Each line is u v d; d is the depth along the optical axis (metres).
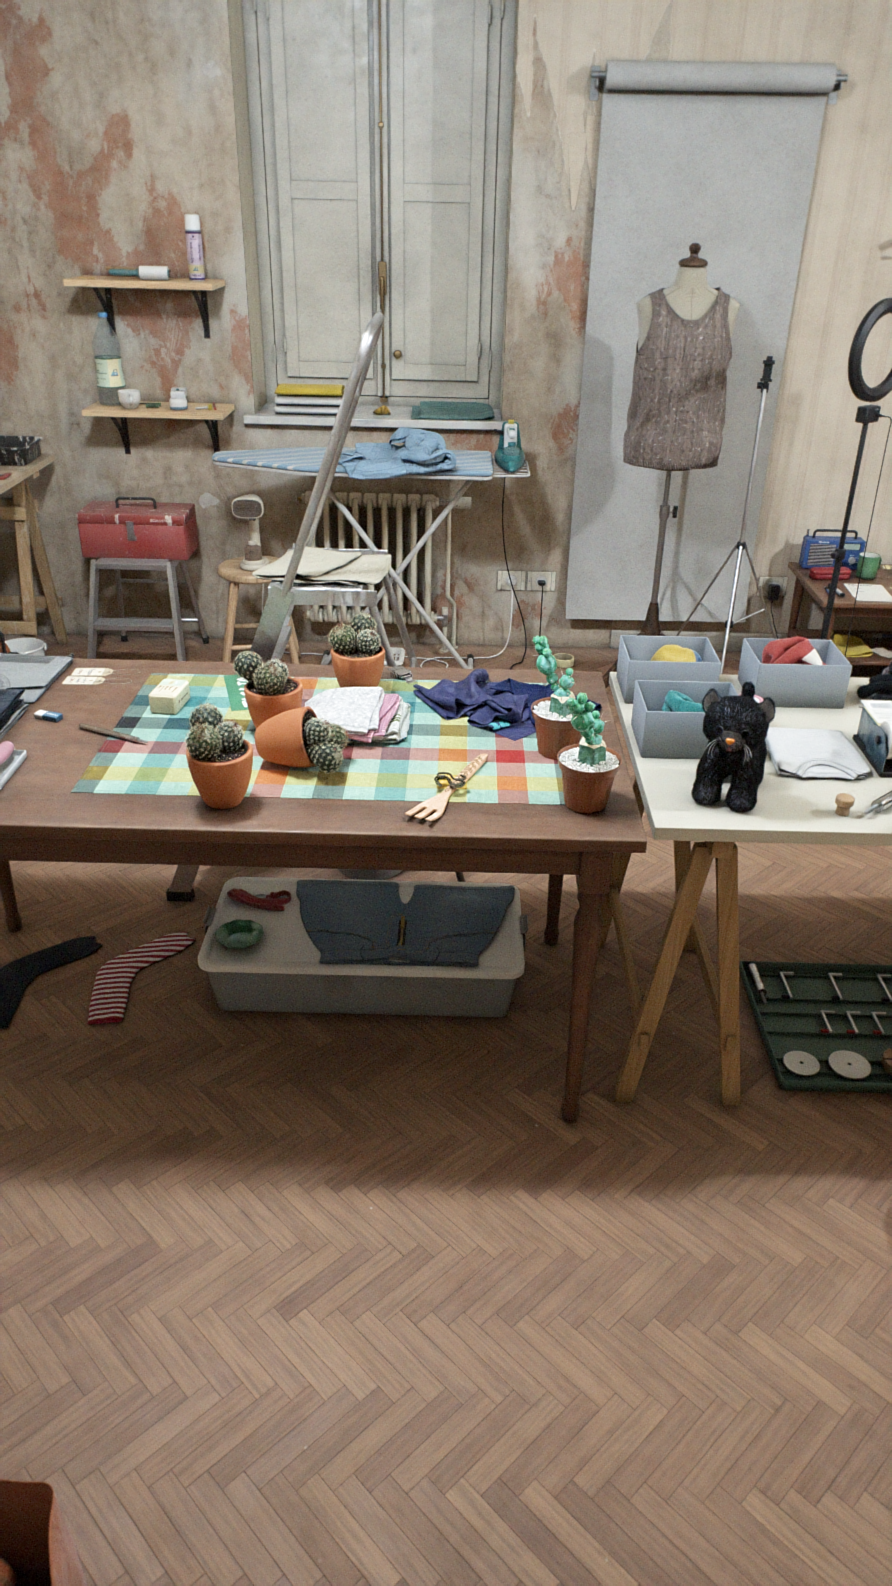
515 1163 2.265
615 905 2.748
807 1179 2.247
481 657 4.752
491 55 4.098
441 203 4.317
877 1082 2.494
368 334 2.428
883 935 3.004
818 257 4.148
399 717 2.326
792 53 3.850
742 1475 1.726
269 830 1.958
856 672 4.698
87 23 3.840
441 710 2.402
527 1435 1.772
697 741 2.225
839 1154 2.308
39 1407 1.799
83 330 4.307
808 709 2.479
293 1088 2.442
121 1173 2.223
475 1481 1.708
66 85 3.927
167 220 4.121
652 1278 2.033
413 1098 2.422
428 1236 2.103
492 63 4.110
